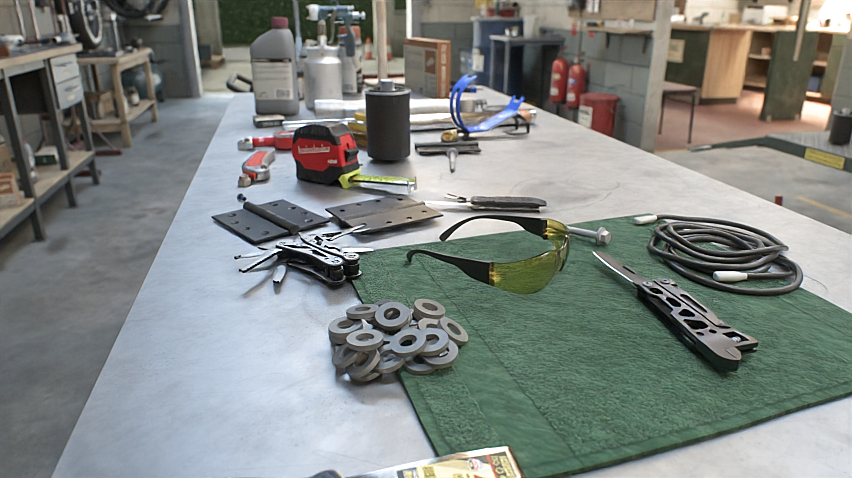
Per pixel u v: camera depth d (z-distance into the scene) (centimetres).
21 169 283.0
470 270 53.2
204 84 885.9
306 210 76.1
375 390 41.6
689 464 34.9
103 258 276.2
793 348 46.0
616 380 41.9
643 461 35.1
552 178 92.8
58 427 165.0
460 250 64.2
